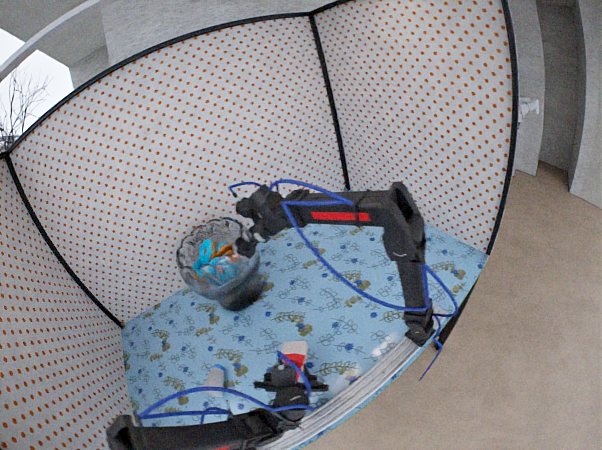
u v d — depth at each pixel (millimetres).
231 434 246
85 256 635
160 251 853
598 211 1315
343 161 1234
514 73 369
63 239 552
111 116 567
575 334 699
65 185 518
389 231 380
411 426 843
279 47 832
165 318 826
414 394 1018
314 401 501
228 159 908
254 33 748
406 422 877
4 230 240
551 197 1882
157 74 614
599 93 817
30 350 182
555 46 1316
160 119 690
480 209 701
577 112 1536
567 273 1114
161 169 759
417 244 392
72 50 936
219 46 700
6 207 267
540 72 1512
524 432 434
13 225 294
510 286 1348
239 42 734
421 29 530
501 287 1381
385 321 669
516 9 1229
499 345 1034
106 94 522
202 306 863
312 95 1012
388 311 696
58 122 426
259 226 612
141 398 496
